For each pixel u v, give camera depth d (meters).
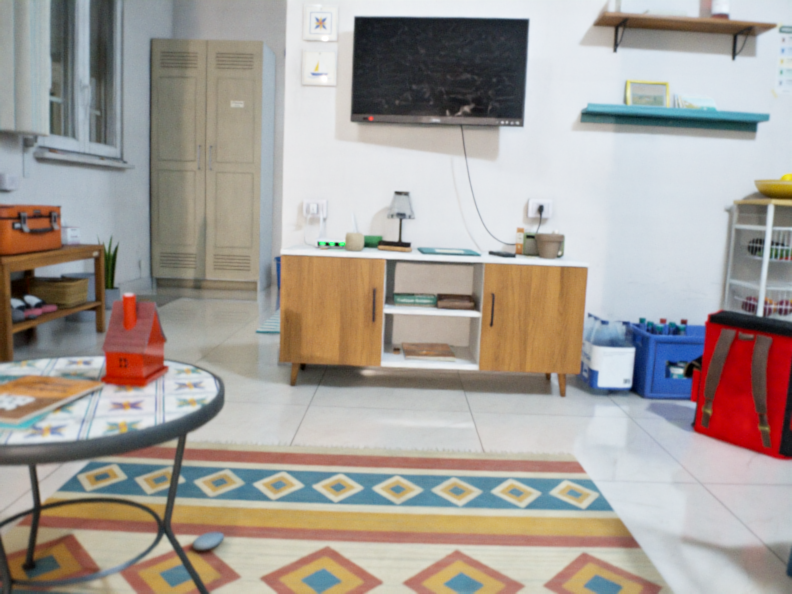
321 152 2.907
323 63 2.845
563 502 1.700
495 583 1.314
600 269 2.969
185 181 5.300
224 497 1.649
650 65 2.845
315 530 1.503
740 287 2.976
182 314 4.235
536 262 2.559
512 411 2.477
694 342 2.667
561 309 2.584
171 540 1.169
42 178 3.698
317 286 2.578
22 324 2.833
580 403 2.613
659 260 2.962
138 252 5.156
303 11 2.824
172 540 1.169
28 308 3.086
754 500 1.747
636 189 2.919
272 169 5.760
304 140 2.900
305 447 2.017
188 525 1.496
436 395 2.650
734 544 1.504
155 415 0.982
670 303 2.989
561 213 2.936
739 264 2.962
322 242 2.717
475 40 2.694
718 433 2.226
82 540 1.401
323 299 2.585
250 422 2.234
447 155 2.905
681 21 2.677
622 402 2.647
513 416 2.417
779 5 2.803
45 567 1.287
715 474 1.924
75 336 3.445
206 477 1.763
